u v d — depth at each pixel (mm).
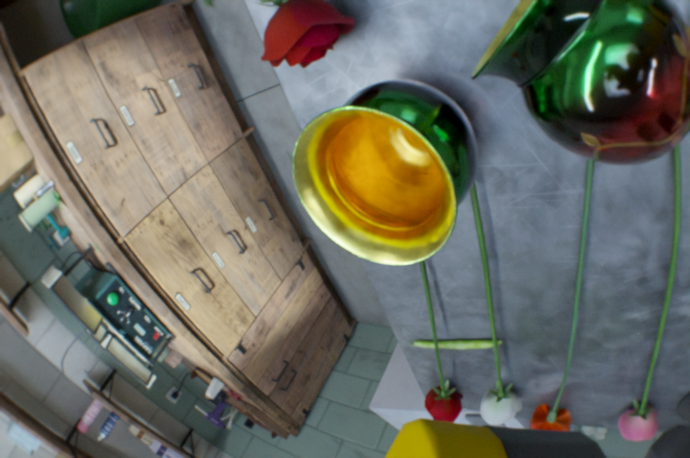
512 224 292
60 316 1166
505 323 388
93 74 793
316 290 1959
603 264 275
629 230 241
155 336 1162
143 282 1067
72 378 1196
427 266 374
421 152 276
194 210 1250
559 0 94
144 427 1385
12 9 653
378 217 259
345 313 2326
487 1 175
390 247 228
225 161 1363
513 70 133
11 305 929
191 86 1158
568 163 230
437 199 263
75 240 1130
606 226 250
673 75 89
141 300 1152
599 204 240
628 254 256
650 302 276
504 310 373
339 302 2260
